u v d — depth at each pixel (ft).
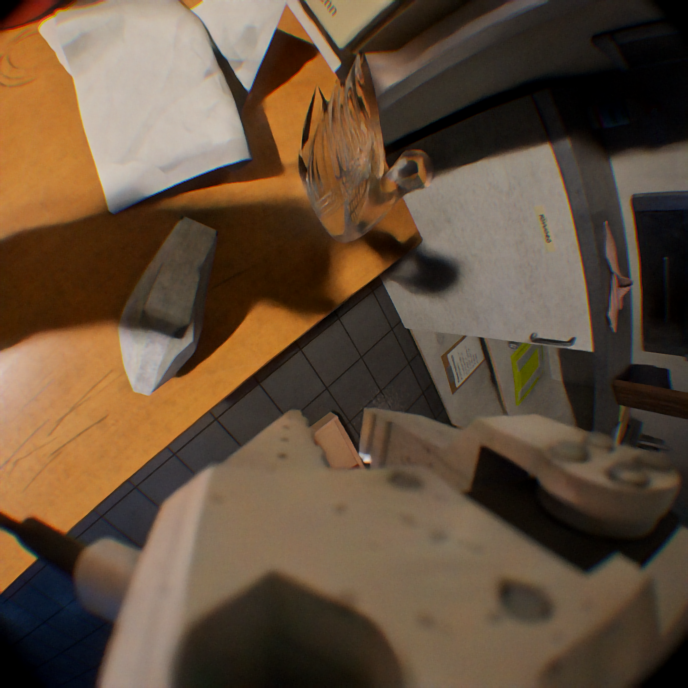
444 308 3.407
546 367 4.361
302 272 0.672
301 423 0.261
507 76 0.995
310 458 0.179
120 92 0.352
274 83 0.575
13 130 0.303
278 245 0.637
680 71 0.956
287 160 0.622
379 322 4.462
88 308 0.455
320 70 0.626
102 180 0.420
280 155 0.612
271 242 0.628
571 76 1.534
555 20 0.363
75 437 0.451
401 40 0.490
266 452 0.180
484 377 5.397
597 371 2.220
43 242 0.391
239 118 0.443
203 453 3.330
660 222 1.967
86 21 0.251
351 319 4.210
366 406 4.498
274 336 0.654
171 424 0.555
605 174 1.945
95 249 0.449
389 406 4.735
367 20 0.382
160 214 0.505
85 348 0.458
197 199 0.538
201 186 0.538
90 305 0.456
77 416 0.454
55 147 0.367
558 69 1.083
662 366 2.777
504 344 3.520
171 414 0.554
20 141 0.320
